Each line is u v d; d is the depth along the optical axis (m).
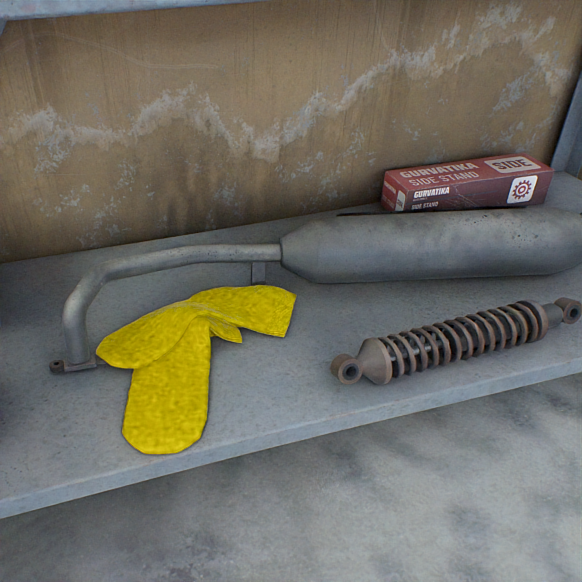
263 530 0.684
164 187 0.929
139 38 0.797
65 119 0.828
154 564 0.654
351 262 0.778
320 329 0.753
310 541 0.672
